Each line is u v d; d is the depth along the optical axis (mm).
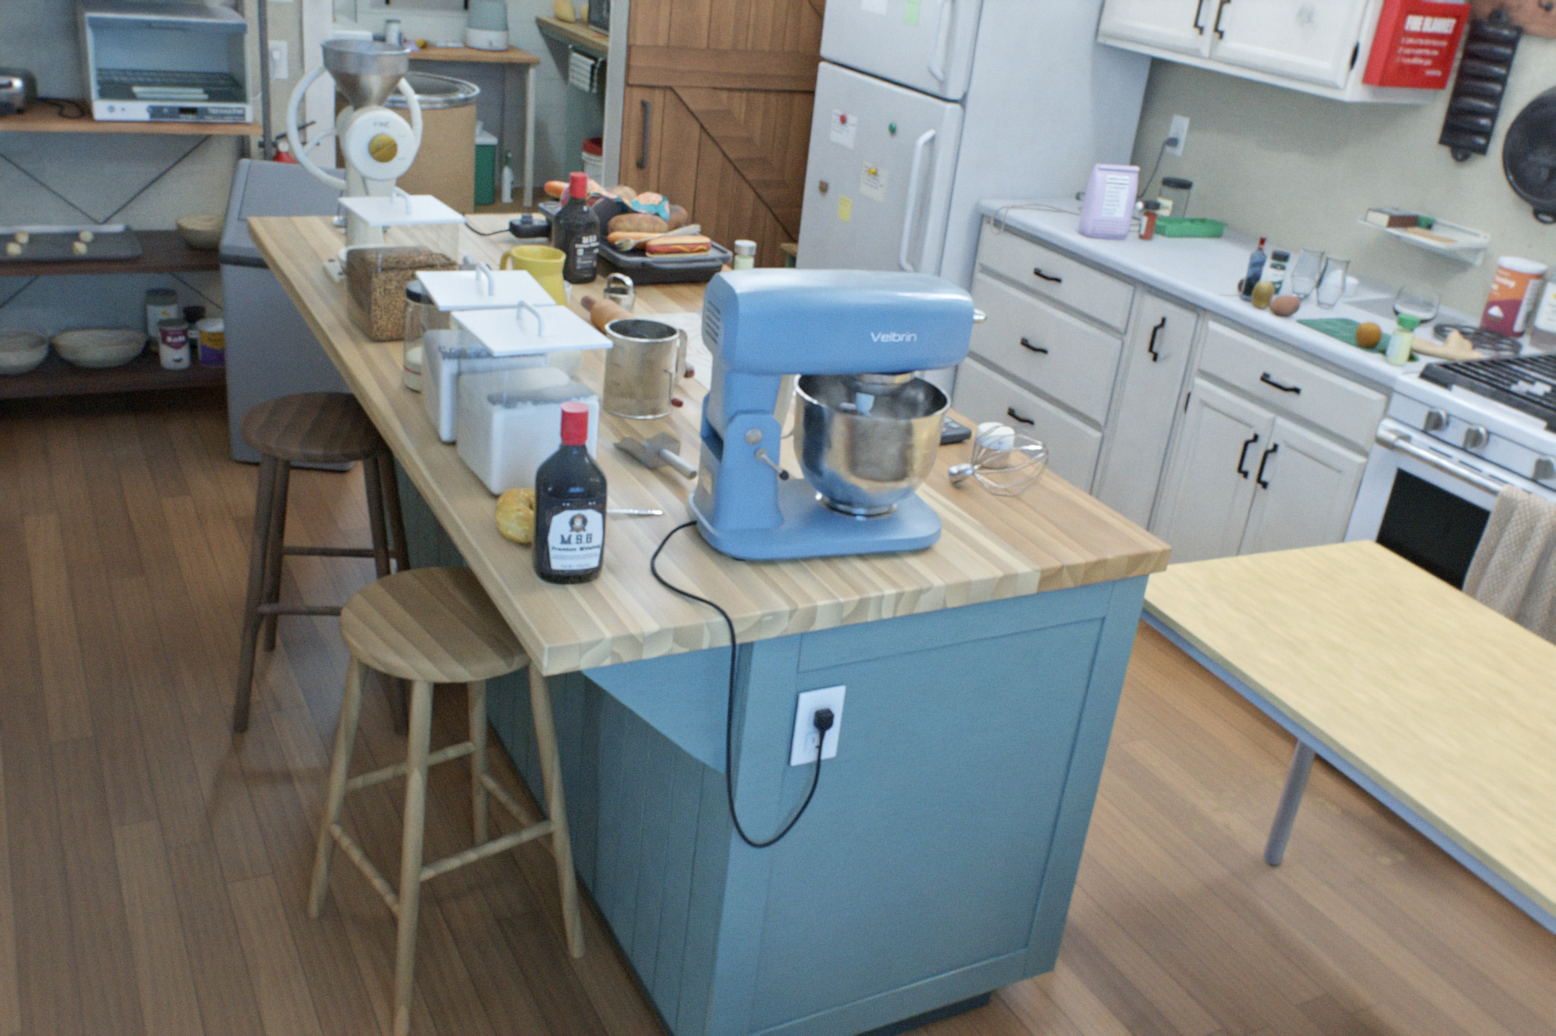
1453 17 3421
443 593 2273
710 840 2002
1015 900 2308
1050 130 4283
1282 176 4023
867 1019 2246
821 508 1992
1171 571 2441
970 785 2136
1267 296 3347
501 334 1950
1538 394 2867
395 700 2976
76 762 2802
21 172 4255
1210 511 3557
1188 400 3583
